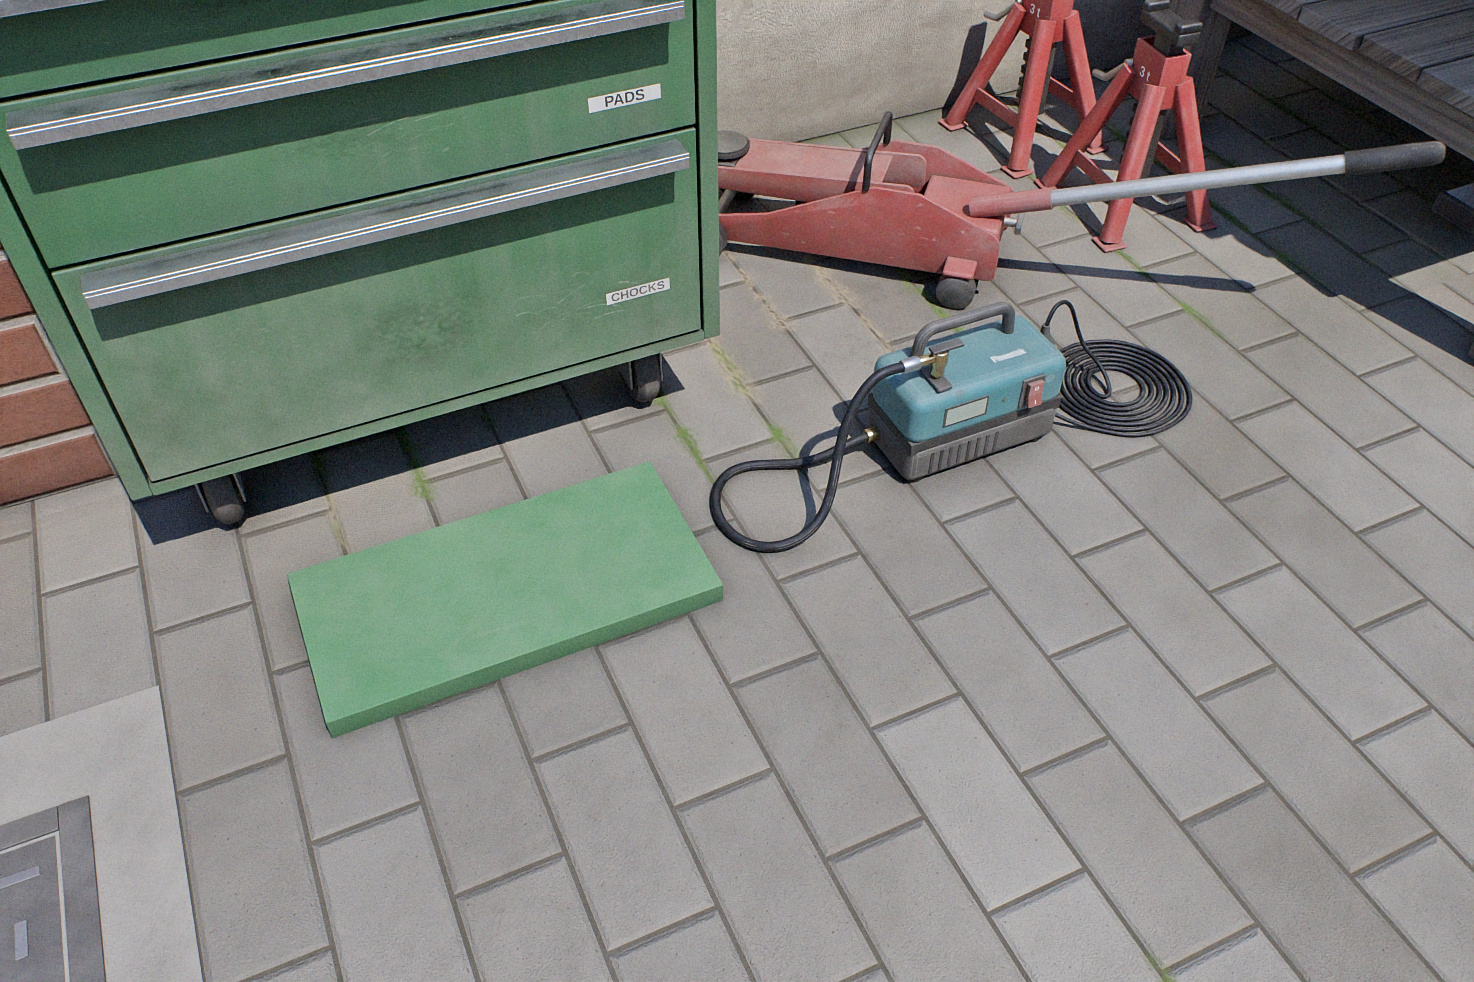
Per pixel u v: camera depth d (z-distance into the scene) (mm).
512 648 1169
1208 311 1590
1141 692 1163
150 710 1147
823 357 1523
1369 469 1380
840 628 1218
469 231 1124
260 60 947
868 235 1593
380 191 1061
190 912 1006
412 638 1177
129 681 1172
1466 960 978
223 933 994
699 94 1133
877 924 999
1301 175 1399
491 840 1053
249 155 992
